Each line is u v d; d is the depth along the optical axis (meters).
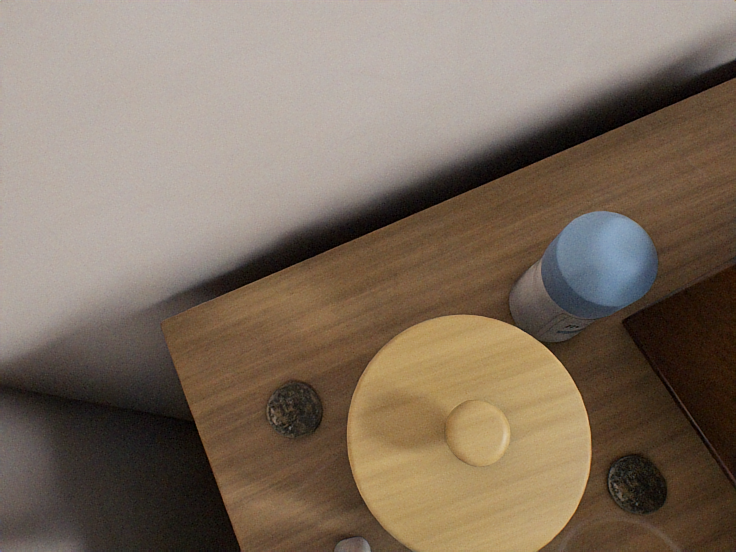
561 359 0.311
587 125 0.379
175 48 0.170
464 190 0.392
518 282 0.307
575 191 0.337
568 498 0.196
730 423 0.269
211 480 0.725
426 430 0.201
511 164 0.385
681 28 0.307
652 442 0.299
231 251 0.319
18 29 0.143
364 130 0.260
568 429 0.202
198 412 0.302
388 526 0.194
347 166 0.285
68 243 0.241
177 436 0.662
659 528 0.288
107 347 0.372
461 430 0.184
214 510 0.683
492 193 0.337
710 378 0.267
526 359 0.209
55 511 0.354
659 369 0.304
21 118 0.169
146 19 0.157
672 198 0.337
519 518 0.194
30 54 0.151
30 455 0.353
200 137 0.214
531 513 0.195
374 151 0.283
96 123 0.184
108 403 0.498
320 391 0.305
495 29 0.232
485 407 0.186
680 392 0.295
